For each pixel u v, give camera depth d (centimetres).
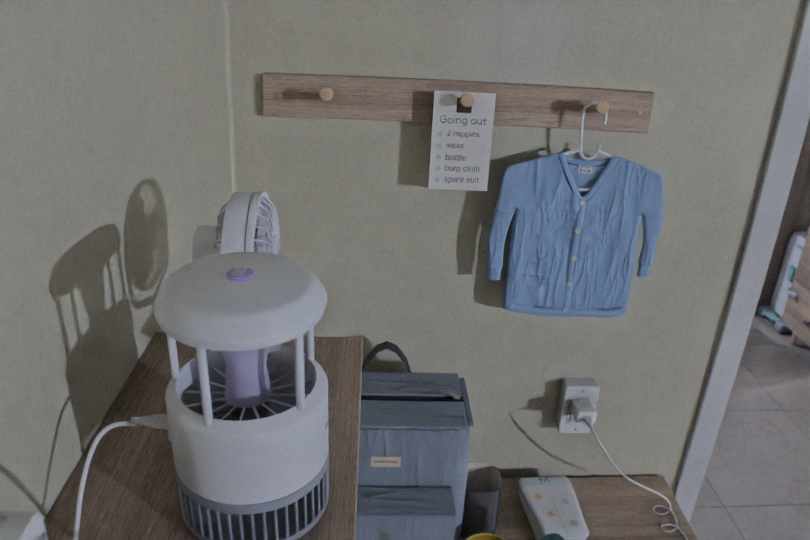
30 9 44.1
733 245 123.1
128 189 64.5
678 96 110.9
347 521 50.0
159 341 72.3
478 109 105.7
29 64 44.4
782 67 109.5
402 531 106.8
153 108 71.0
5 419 42.7
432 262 121.6
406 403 112.8
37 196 46.4
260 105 108.4
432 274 122.6
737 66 109.1
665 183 117.4
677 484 146.6
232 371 45.0
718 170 116.8
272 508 45.0
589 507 135.1
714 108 112.0
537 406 136.3
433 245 120.2
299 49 105.0
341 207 116.4
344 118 108.4
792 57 108.4
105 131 58.3
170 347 45.2
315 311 42.4
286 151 111.8
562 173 110.7
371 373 120.6
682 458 144.4
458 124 106.5
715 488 248.0
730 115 112.6
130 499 50.5
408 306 125.2
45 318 48.1
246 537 47.5
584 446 141.4
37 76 45.6
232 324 39.0
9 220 42.7
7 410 42.9
